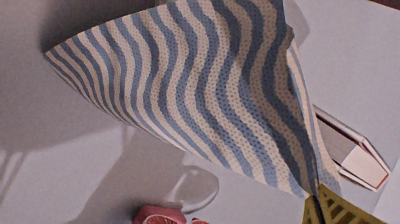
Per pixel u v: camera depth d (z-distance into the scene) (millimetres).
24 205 343
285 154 151
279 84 153
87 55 238
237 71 171
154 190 450
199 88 183
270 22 163
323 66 534
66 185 361
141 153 401
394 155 1029
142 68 208
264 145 158
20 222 351
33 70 279
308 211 136
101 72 232
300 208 798
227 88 173
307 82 531
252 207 647
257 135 161
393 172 1106
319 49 503
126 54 216
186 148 199
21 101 287
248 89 165
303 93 135
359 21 527
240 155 169
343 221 109
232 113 170
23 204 341
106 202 409
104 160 373
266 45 162
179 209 507
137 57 211
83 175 367
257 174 166
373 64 632
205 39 187
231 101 170
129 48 215
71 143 337
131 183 417
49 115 308
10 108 284
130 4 298
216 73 178
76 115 324
